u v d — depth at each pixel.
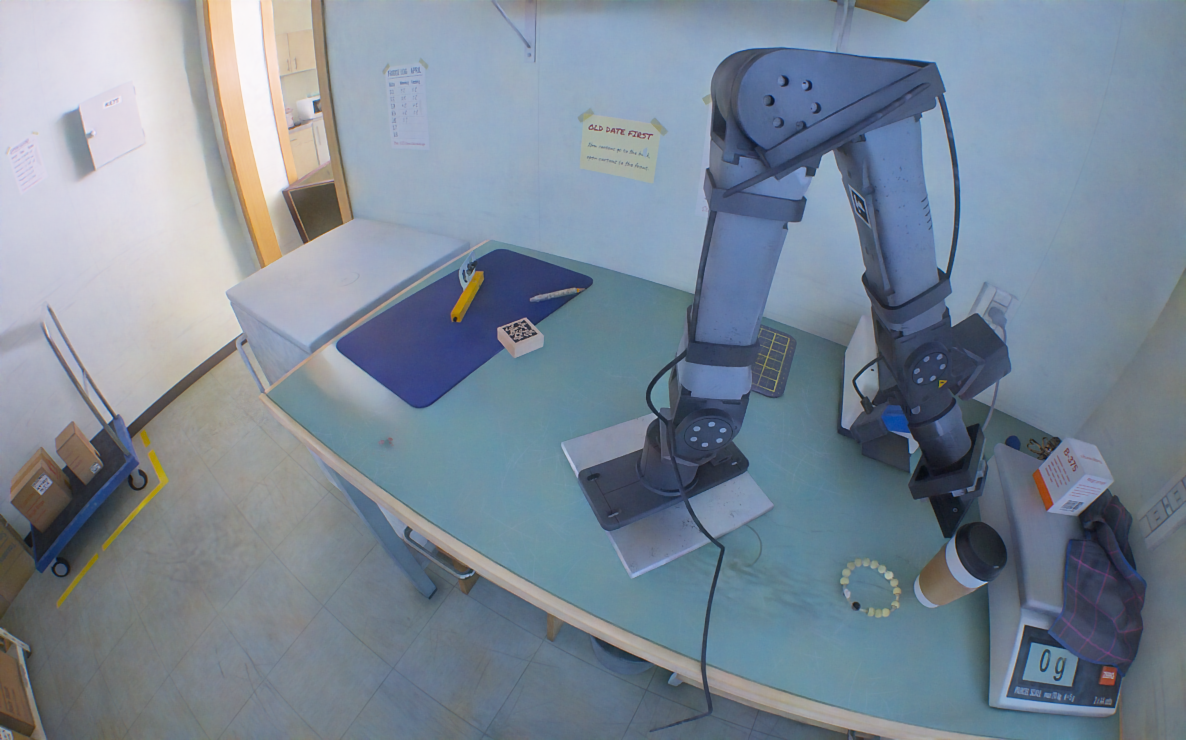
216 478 1.214
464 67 0.686
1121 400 0.415
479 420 0.522
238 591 0.932
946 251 0.528
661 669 0.969
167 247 1.235
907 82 0.160
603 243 0.820
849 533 0.426
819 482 0.480
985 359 0.305
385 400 0.534
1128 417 0.389
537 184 0.798
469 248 0.921
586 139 0.694
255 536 1.086
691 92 0.571
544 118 0.701
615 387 0.583
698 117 0.593
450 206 0.929
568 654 0.987
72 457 0.781
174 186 1.155
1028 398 0.566
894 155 0.205
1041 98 0.314
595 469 0.457
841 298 0.667
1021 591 0.280
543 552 0.400
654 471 0.426
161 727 0.518
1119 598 0.218
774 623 0.352
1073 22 0.214
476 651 0.966
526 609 1.072
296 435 0.495
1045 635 0.249
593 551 0.405
